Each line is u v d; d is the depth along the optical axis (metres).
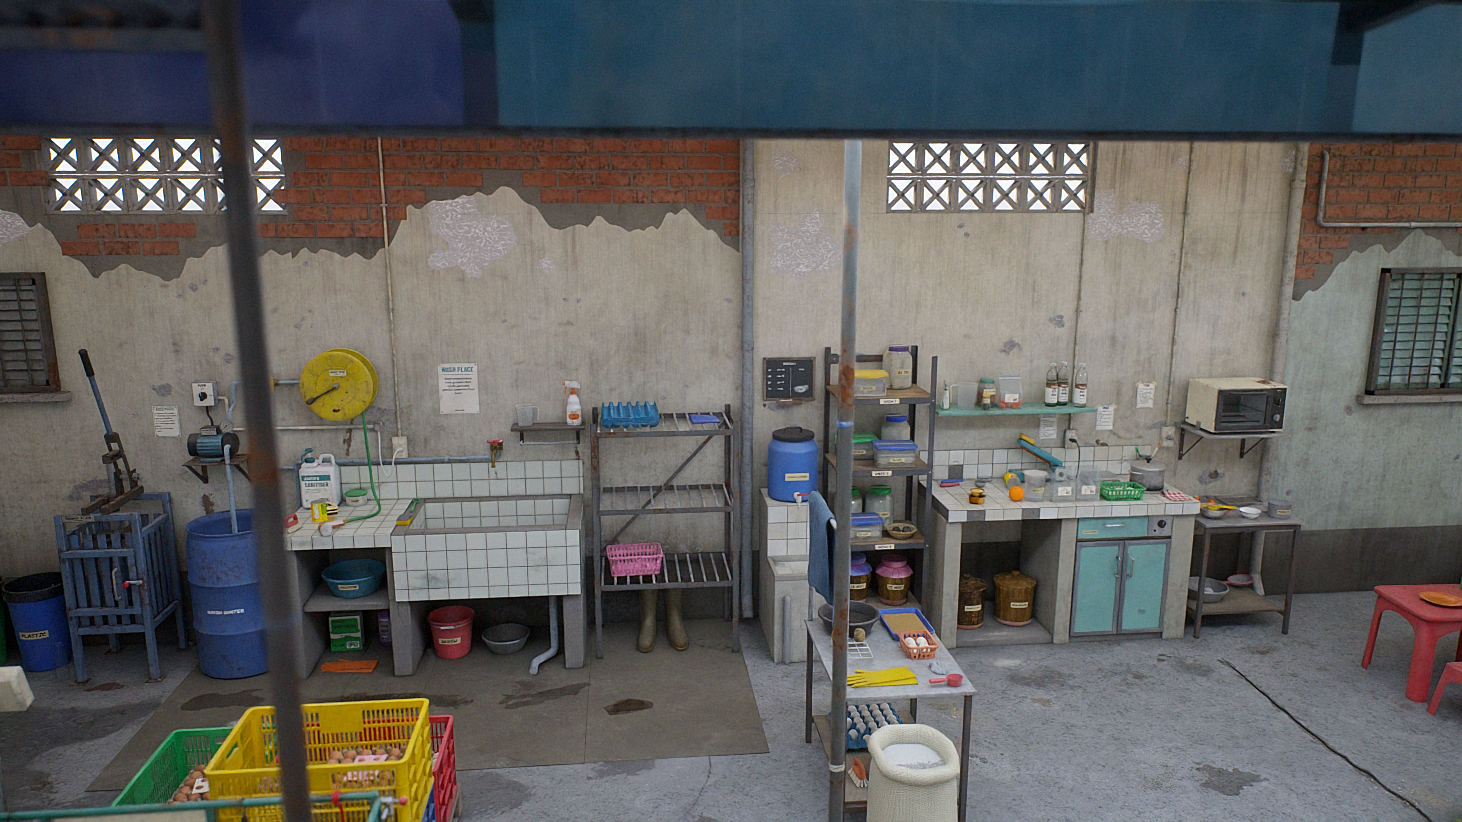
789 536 5.661
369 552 5.770
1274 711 5.004
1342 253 6.017
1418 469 6.369
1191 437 6.160
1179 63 2.491
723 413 5.736
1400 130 2.587
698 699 5.107
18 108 2.240
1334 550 6.425
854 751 4.382
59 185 5.257
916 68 2.427
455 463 5.705
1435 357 6.216
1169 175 5.809
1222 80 2.511
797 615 5.462
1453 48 2.554
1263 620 6.064
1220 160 5.822
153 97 2.264
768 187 5.584
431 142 5.347
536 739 4.734
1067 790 4.343
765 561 5.746
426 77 2.316
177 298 5.377
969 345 5.892
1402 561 6.494
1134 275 5.910
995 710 5.011
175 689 5.205
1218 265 5.952
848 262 3.017
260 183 5.362
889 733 3.837
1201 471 6.214
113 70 2.244
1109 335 5.970
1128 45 2.467
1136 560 5.684
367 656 5.575
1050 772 4.478
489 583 5.250
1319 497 6.337
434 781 3.704
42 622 5.342
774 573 5.433
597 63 2.348
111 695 5.153
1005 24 2.423
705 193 5.551
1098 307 5.927
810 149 5.565
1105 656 5.594
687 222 5.576
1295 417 6.206
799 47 2.387
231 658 5.279
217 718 4.919
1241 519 5.757
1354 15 2.465
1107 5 2.436
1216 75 2.507
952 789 3.615
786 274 5.693
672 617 5.749
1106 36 2.455
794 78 2.402
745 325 5.638
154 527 5.326
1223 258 5.946
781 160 5.561
